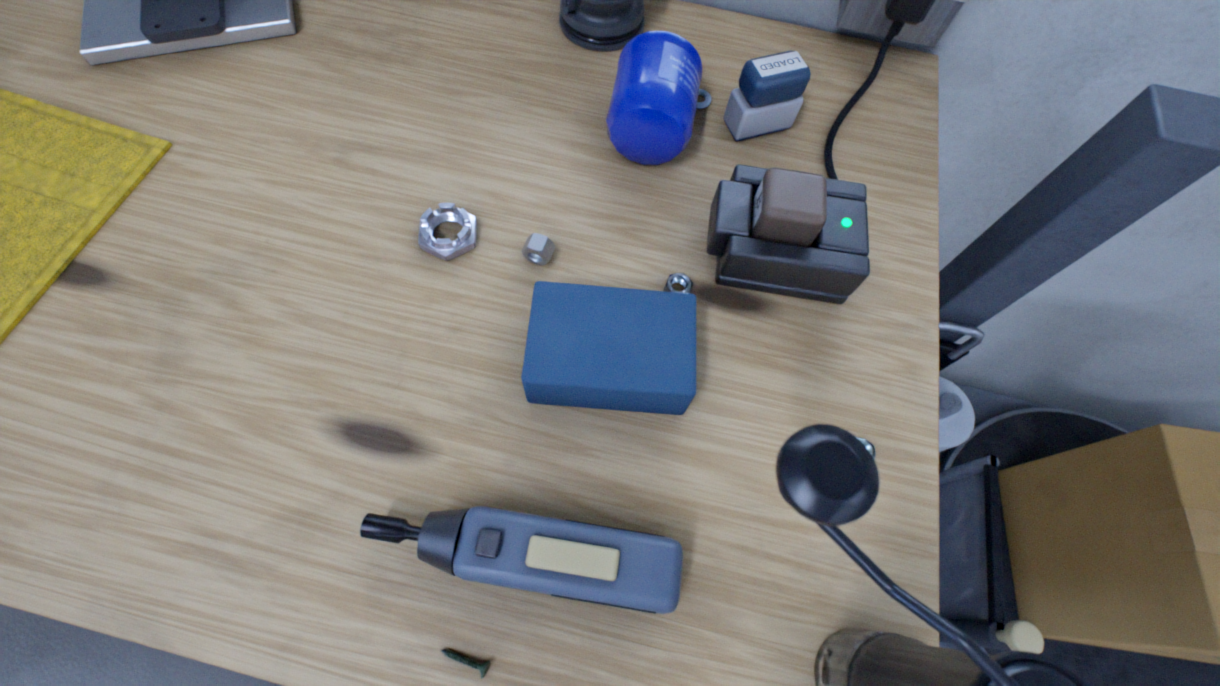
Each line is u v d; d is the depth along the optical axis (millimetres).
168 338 425
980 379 1209
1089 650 869
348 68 545
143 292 439
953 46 604
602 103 543
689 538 385
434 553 339
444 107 531
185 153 495
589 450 406
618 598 327
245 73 536
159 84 525
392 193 488
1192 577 640
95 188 470
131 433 395
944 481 778
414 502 385
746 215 435
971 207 795
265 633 349
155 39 521
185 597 355
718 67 571
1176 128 426
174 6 532
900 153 536
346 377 419
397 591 362
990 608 628
